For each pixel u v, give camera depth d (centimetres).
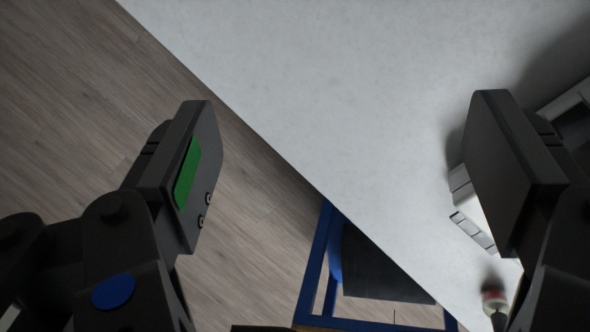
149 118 146.4
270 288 181.6
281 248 166.2
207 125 10.5
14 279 6.6
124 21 128.2
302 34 37.1
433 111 38.1
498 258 45.4
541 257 6.0
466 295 49.5
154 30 40.3
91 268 6.4
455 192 36.8
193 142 9.4
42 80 148.7
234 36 38.7
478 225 36.2
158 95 140.2
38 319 7.9
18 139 168.5
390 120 39.6
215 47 39.8
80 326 5.0
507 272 46.2
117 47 133.8
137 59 134.5
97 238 6.9
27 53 143.7
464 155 10.9
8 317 219.7
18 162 176.3
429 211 44.2
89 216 7.3
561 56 33.1
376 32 35.5
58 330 7.7
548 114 33.5
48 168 173.7
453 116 37.9
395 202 44.6
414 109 38.4
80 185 174.6
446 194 42.6
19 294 7.3
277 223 159.3
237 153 145.6
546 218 6.9
